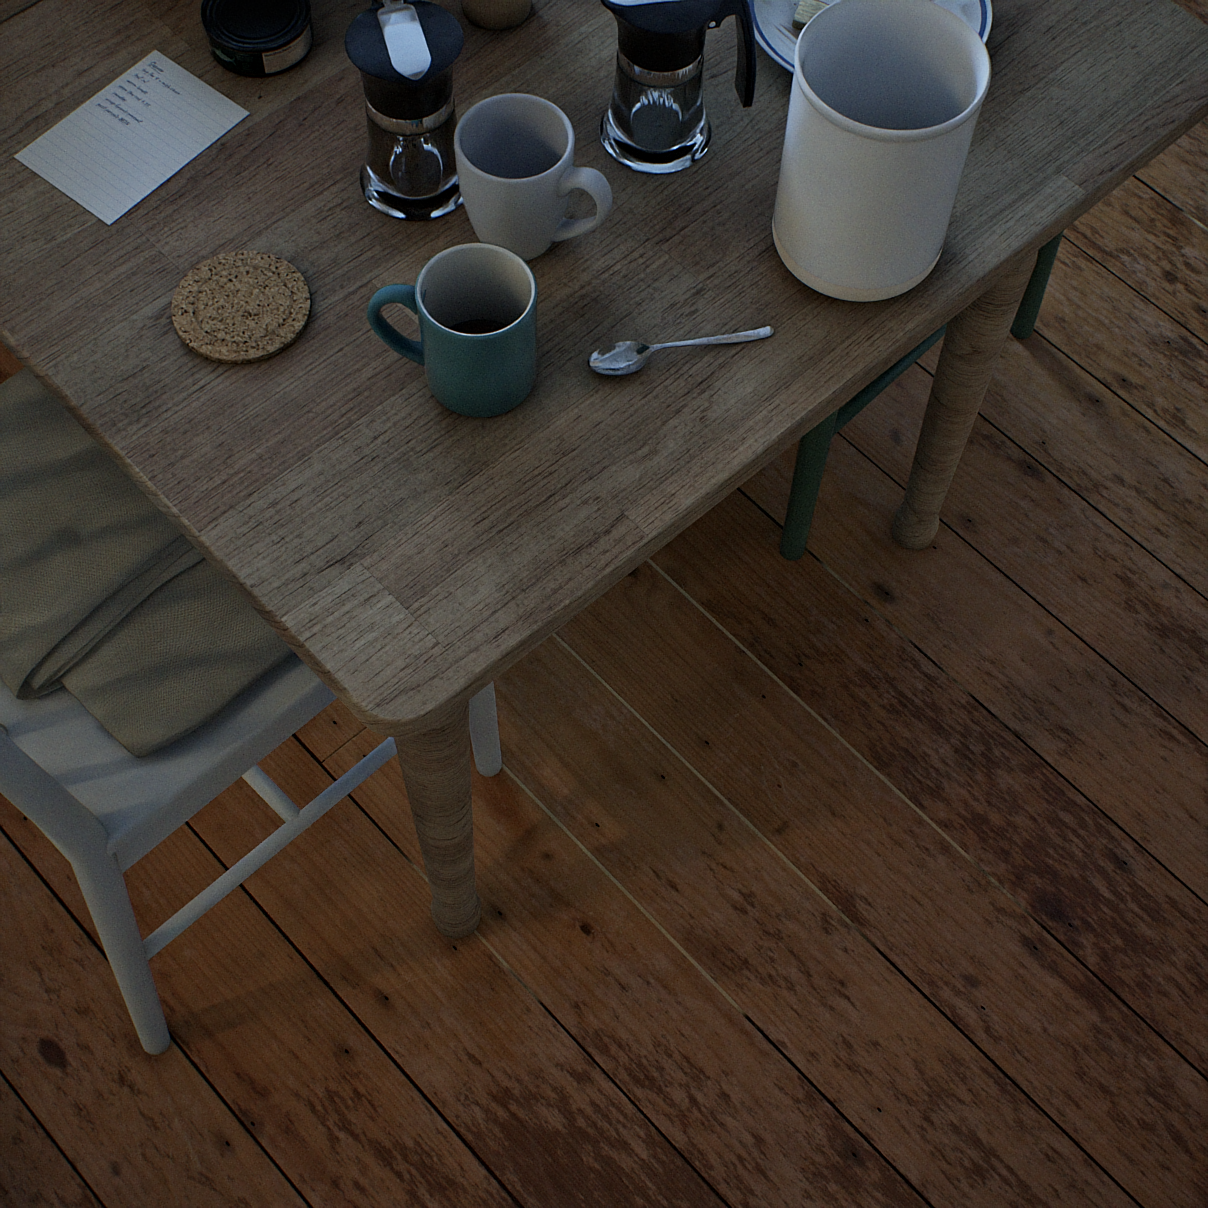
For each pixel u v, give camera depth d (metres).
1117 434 2.215
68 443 1.541
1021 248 1.383
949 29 1.250
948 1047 1.843
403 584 1.228
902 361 2.003
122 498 1.539
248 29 1.437
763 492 2.164
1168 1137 1.803
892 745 2.006
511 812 1.958
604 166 1.413
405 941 1.886
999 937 1.901
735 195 1.401
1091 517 2.156
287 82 1.450
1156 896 1.926
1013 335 2.282
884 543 2.133
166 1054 1.824
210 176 1.401
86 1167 1.769
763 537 2.133
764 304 1.350
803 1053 1.837
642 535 1.250
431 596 1.224
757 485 2.169
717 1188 1.771
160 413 1.292
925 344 2.016
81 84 1.445
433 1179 1.770
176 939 1.882
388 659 1.200
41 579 1.502
